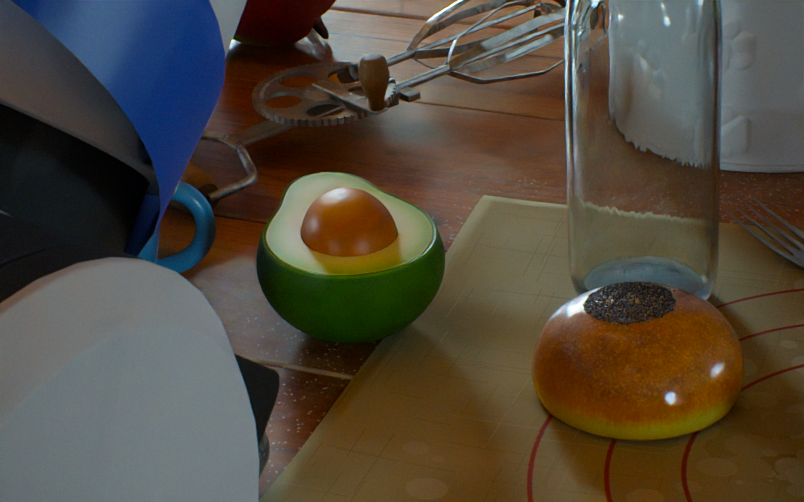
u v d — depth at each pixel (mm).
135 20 215
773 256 909
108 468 177
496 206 972
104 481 177
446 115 1080
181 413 187
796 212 956
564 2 1140
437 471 761
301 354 847
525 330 858
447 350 845
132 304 176
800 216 952
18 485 164
